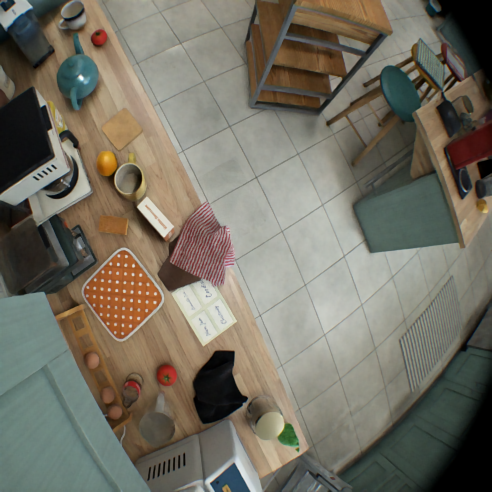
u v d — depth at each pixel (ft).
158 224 2.592
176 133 6.204
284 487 5.139
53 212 2.962
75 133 3.141
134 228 3.062
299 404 5.773
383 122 6.018
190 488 1.976
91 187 3.020
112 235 3.058
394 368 5.783
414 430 4.786
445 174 3.096
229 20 6.428
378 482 4.253
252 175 6.131
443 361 5.747
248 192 6.106
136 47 6.375
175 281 2.990
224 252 2.878
